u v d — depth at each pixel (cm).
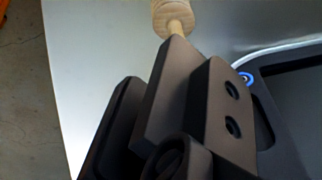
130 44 17.4
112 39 17.1
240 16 16.5
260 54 17.9
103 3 15.6
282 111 14.7
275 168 12.0
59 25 16.2
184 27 13.9
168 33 13.1
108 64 18.2
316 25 17.0
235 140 5.9
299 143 13.0
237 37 17.4
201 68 7.1
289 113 14.5
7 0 80.7
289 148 12.5
